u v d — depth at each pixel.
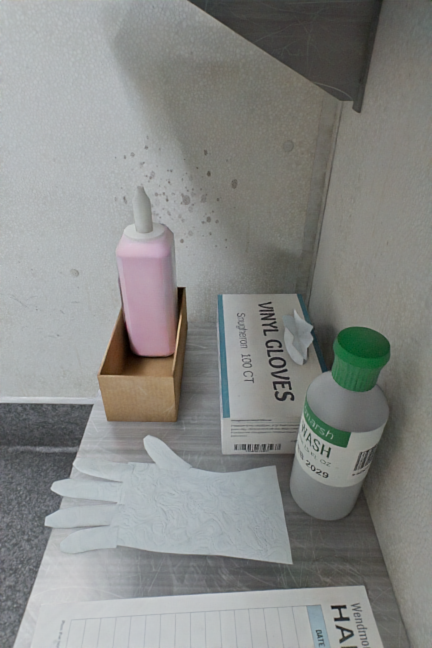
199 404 0.525
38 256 0.691
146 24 0.502
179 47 0.515
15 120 0.568
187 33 0.507
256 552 0.379
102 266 0.700
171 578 0.365
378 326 0.402
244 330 0.546
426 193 0.312
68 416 0.918
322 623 0.338
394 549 0.361
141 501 0.418
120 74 0.533
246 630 0.334
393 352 0.367
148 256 0.483
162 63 0.525
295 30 0.426
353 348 0.305
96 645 0.326
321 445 0.347
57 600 0.351
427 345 0.308
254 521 0.401
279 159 0.592
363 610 0.345
